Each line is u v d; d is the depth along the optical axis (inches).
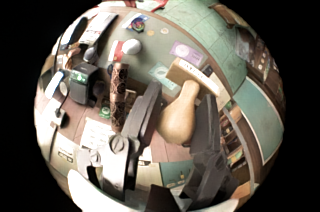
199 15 13.53
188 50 9.75
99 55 7.88
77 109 10.85
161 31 7.30
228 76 44.97
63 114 6.72
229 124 28.71
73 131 8.05
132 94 13.77
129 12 3.52
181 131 1.99
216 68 12.29
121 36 6.81
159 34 7.73
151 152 16.14
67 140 6.06
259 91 29.23
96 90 9.84
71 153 5.46
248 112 41.93
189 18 17.01
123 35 6.78
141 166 12.57
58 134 4.68
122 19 4.36
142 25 5.98
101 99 13.67
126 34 6.78
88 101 11.49
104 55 8.20
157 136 20.22
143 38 7.92
